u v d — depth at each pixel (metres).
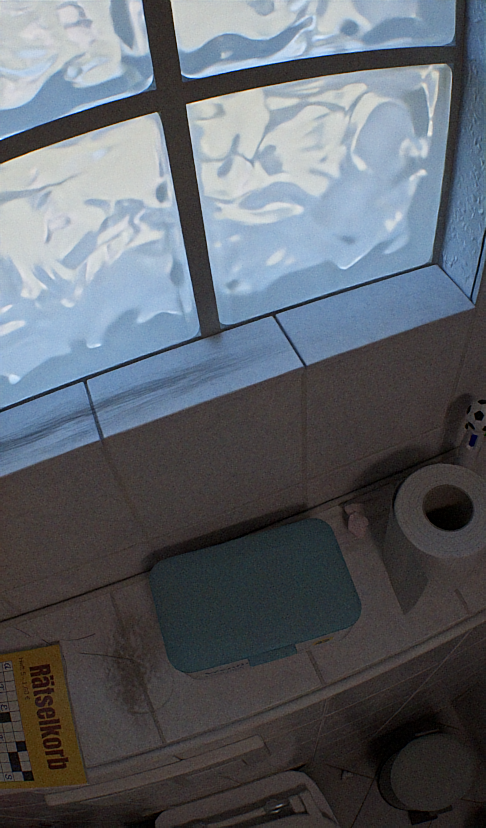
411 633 0.541
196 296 0.430
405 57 0.332
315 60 0.318
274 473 0.544
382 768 1.400
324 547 0.532
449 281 0.482
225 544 0.543
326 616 0.495
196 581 0.521
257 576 0.520
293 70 0.319
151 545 0.561
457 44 0.332
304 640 0.490
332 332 0.457
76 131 0.302
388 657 0.532
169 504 0.518
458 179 0.419
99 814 0.849
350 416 0.521
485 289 0.457
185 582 0.521
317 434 0.522
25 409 0.436
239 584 0.517
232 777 0.885
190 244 0.394
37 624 0.569
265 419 0.477
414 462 0.639
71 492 0.453
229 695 0.521
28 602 0.560
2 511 0.438
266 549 0.534
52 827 0.808
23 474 0.410
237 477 0.526
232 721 0.508
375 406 0.524
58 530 0.485
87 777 0.472
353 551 0.595
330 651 0.538
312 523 0.547
